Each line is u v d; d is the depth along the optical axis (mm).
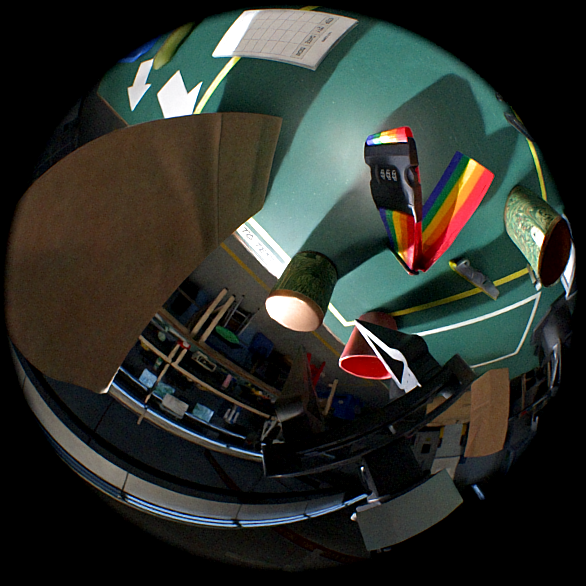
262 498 1629
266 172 184
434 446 2146
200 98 119
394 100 77
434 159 104
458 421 849
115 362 77
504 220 86
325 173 170
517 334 145
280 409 99
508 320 151
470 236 134
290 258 286
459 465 1248
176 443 2955
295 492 2190
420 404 83
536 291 80
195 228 123
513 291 122
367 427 74
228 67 78
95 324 56
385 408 80
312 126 133
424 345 91
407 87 57
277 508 965
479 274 147
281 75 88
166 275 113
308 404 129
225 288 1974
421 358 90
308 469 60
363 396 3268
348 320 342
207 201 122
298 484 3415
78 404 975
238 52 55
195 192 102
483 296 167
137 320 96
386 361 128
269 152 161
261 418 7337
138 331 100
